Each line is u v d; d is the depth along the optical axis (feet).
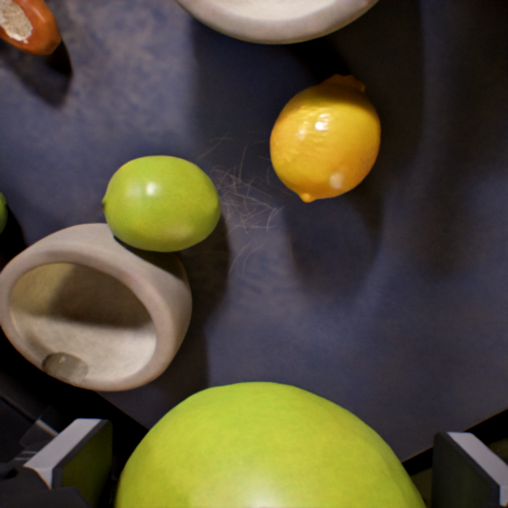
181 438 0.449
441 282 1.501
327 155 1.188
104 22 1.378
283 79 1.353
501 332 1.530
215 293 1.659
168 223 1.343
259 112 1.399
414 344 1.600
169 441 0.454
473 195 1.383
